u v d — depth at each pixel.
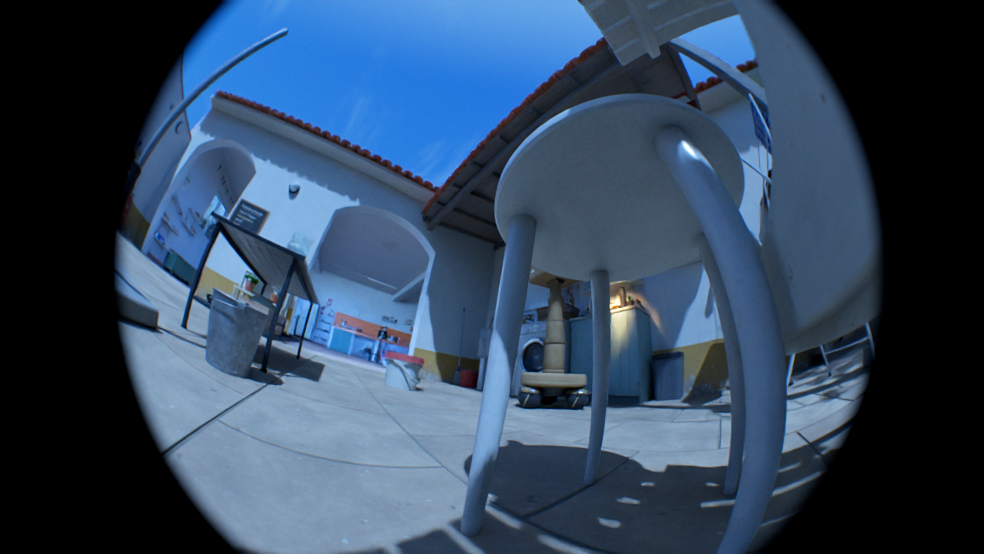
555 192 0.274
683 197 0.236
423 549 0.106
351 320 8.124
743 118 1.416
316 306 6.862
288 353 1.346
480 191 3.496
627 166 0.219
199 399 0.111
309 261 2.638
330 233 5.271
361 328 8.303
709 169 0.123
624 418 0.940
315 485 0.147
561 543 0.130
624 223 0.306
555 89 1.891
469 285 4.364
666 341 1.850
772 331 0.063
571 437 0.659
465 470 0.350
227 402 0.185
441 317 3.804
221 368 0.284
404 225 4.008
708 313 1.590
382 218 4.565
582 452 0.485
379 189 3.666
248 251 0.735
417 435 0.535
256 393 0.328
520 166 0.245
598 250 0.378
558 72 1.739
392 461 0.319
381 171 3.509
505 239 0.381
